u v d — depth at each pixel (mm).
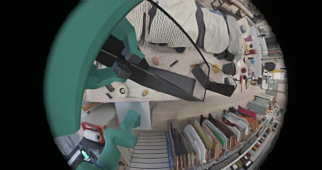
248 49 630
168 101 1544
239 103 1858
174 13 352
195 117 1696
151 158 942
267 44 885
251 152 407
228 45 455
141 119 735
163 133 1606
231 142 672
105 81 52
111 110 842
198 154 647
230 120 1187
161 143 1296
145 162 840
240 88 754
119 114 701
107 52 50
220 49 516
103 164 156
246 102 1931
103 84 52
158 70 355
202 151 675
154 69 357
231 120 1163
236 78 661
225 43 458
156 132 1644
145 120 741
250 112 1123
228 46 474
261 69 782
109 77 56
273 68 617
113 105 1024
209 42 507
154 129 1643
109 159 197
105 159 184
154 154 1021
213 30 424
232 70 561
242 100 1861
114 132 369
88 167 82
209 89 620
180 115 1637
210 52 568
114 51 134
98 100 595
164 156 980
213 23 391
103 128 480
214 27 407
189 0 335
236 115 1265
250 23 1304
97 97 588
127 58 59
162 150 1116
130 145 356
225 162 604
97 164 135
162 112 1577
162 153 1058
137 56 63
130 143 360
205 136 933
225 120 1245
